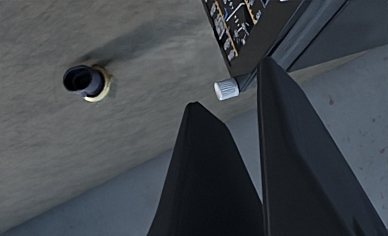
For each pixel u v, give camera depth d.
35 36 0.321
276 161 0.087
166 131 0.755
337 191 0.098
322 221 0.073
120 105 0.543
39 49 0.341
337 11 0.161
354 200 0.103
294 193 0.080
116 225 1.005
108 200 1.011
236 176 0.118
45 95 0.432
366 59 0.710
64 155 0.671
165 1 0.342
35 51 0.342
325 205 0.074
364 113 0.718
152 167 0.942
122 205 0.991
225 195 0.112
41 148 0.595
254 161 0.824
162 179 0.931
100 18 0.332
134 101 0.548
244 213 0.115
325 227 0.072
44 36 0.326
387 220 0.710
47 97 0.438
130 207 0.980
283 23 0.147
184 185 0.103
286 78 0.107
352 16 0.168
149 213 0.954
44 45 0.338
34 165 0.664
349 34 0.189
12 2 0.270
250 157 0.827
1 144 0.519
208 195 0.108
